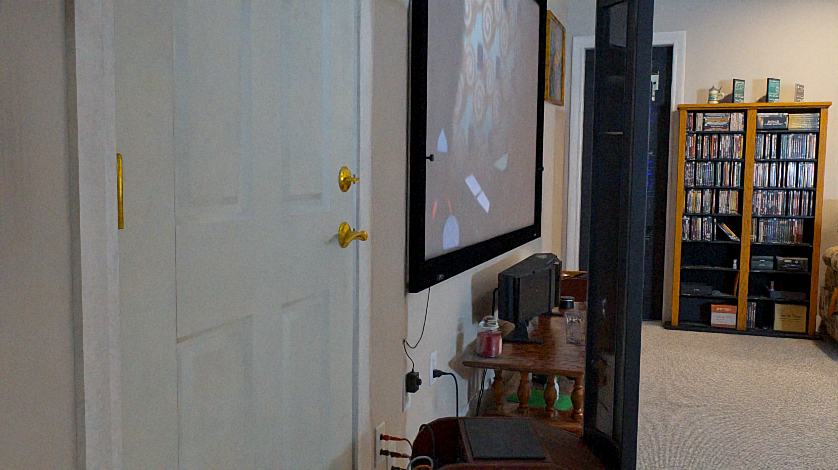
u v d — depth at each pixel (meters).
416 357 2.408
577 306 3.920
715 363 4.324
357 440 1.937
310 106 1.638
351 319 1.897
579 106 5.621
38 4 0.916
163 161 1.162
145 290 1.133
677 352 4.589
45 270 0.942
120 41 1.061
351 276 1.887
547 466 1.581
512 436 1.740
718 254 5.372
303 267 1.631
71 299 0.986
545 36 4.392
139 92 1.103
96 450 1.016
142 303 1.128
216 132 1.300
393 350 2.196
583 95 5.662
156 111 1.142
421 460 1.888
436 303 2.601
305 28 1.602
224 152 1.326
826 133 4.942
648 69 1.516
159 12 1.140
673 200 5.461
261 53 1.429
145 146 1.121
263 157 1.451
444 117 2.566
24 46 0.899
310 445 1.703
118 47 1.058
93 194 0.993
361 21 1.849
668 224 5.485
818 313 5.228
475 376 3.203
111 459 1.057
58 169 0.956
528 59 4.056
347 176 1.809
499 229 3.503
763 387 3.832
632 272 1.551
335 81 1.752
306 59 1.612
